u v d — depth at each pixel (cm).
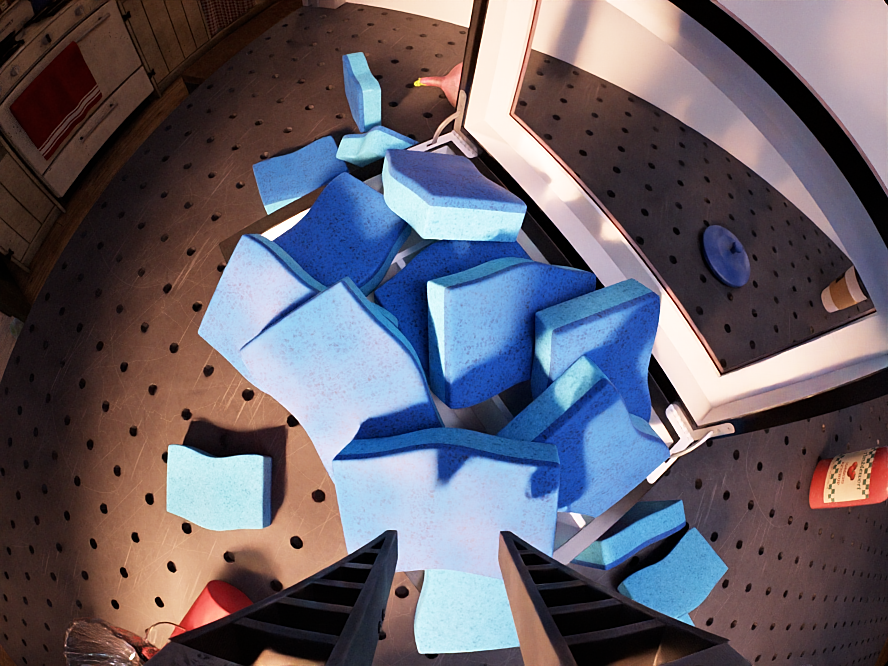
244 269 19.9
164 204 41.2
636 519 28.6
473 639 17.8
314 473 33.7
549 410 18.8
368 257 25.2
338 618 7.1
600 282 27.2
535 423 18.9
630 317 19.0
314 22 55.7
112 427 32.4
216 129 45.6
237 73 49.9
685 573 28.8
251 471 30.6
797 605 30.3
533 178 29.7
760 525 34.4
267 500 31.1
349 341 18.6
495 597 18.9
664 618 5.9
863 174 7.6
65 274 37.0
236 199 42.0
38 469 29.0
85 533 28.0
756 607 30.7
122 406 33.2
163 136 44.9
